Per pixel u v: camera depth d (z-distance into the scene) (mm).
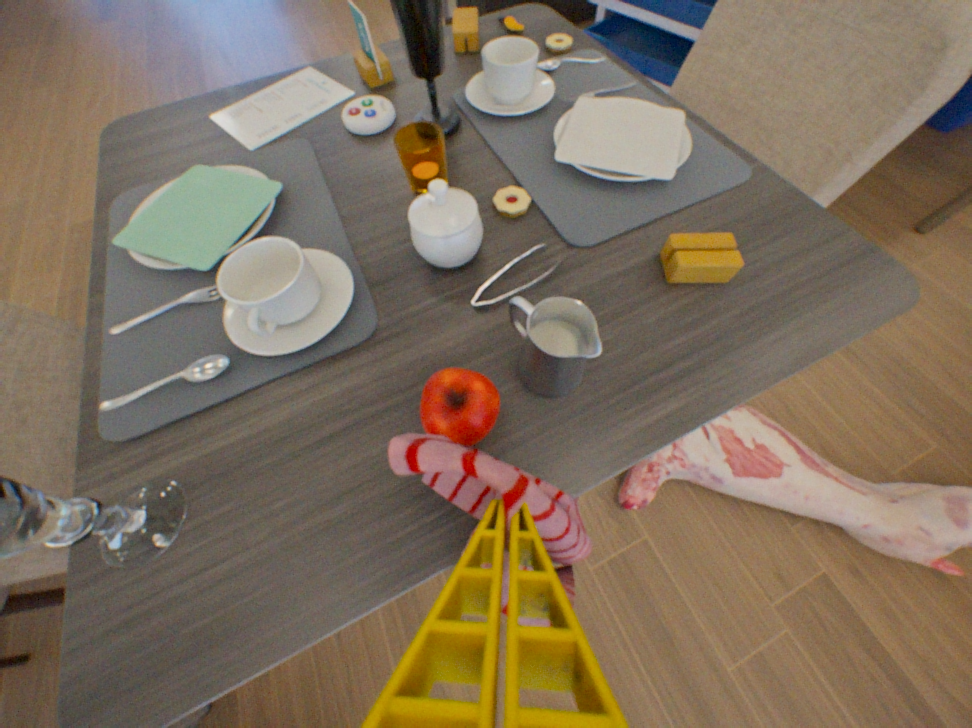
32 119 2019
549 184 466
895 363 1115
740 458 862
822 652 806
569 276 400
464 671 65
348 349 369
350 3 544
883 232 1359
